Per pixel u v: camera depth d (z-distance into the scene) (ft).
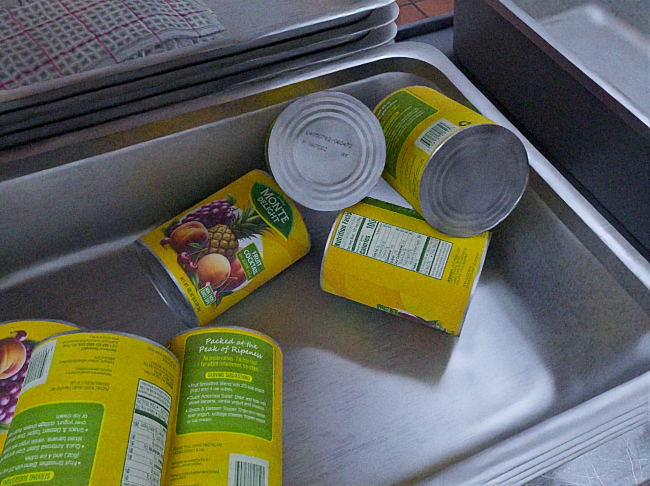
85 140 1.406
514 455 0.943
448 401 1.342
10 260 1.517
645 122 1.832
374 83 1.634
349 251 1.330
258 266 1.377
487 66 2.597
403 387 1.363
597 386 1.266
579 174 2.298
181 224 1.345
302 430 1.303
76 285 1.544
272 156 1.258
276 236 1.385
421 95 1.398
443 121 1.246
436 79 1.591
